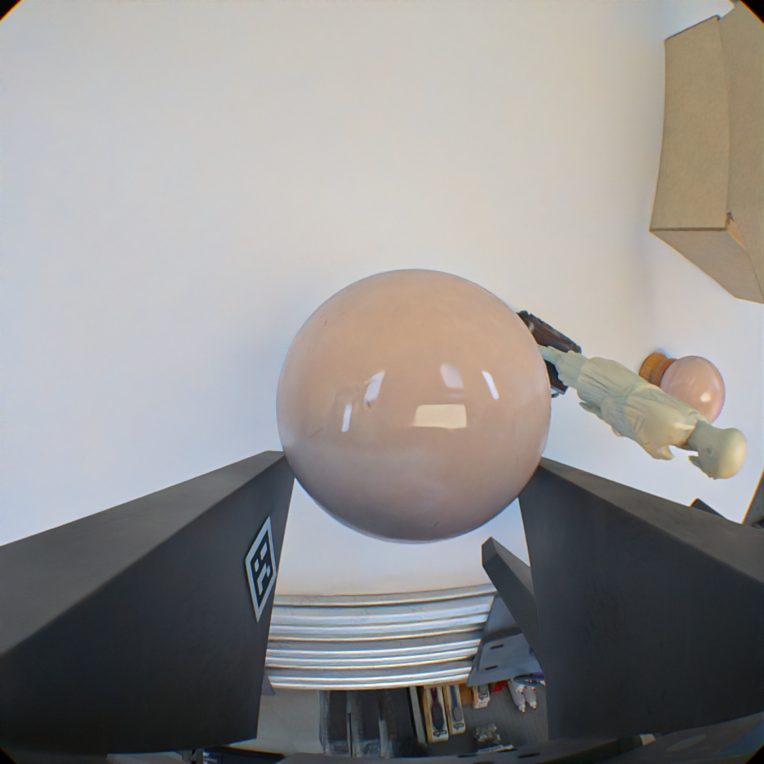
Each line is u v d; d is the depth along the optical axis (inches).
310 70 8.19
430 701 50.26
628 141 9.24
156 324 10.00
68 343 9.81
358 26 7.78
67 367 10.04
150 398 10.63
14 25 4.62
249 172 9.02
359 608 13.03
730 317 11.43
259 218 9.44
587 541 2.33
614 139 9.22
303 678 13.69
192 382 10.61
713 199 7.16
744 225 6.10
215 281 9.83
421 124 8.97
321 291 10.19
